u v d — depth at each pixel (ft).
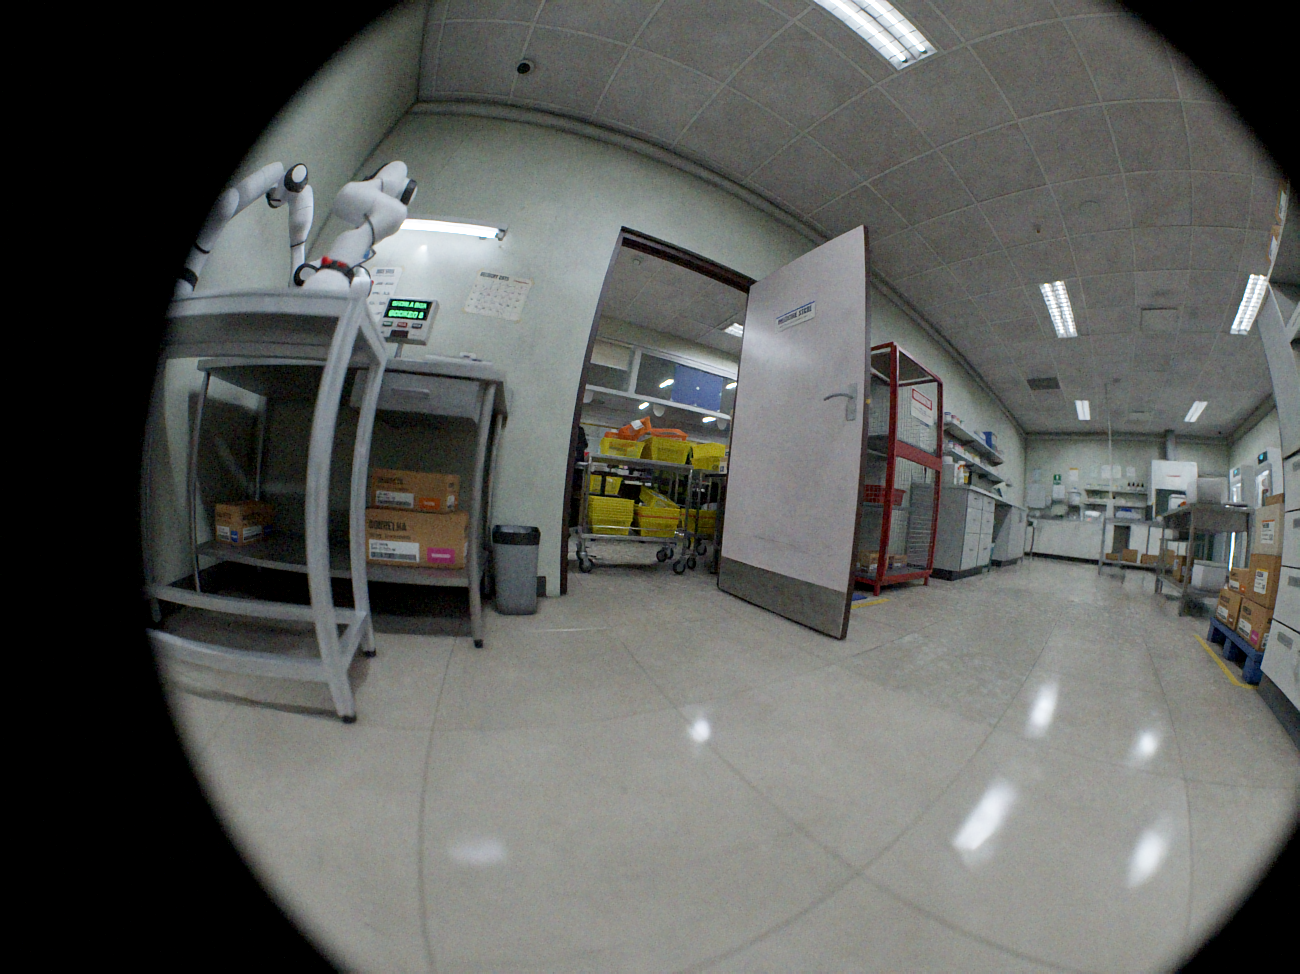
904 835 1.344
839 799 1.706
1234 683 1.314
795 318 5.727
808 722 2.629
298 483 2.186
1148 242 3.525
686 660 3.635
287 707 0.650
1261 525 1.560
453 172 2.745
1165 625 4.135
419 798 0.896
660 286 11.386
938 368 12.373
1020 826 1.182
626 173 4.786
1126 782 1.121
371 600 2.818
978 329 11.342
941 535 10.251
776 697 3.032
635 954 0.570
